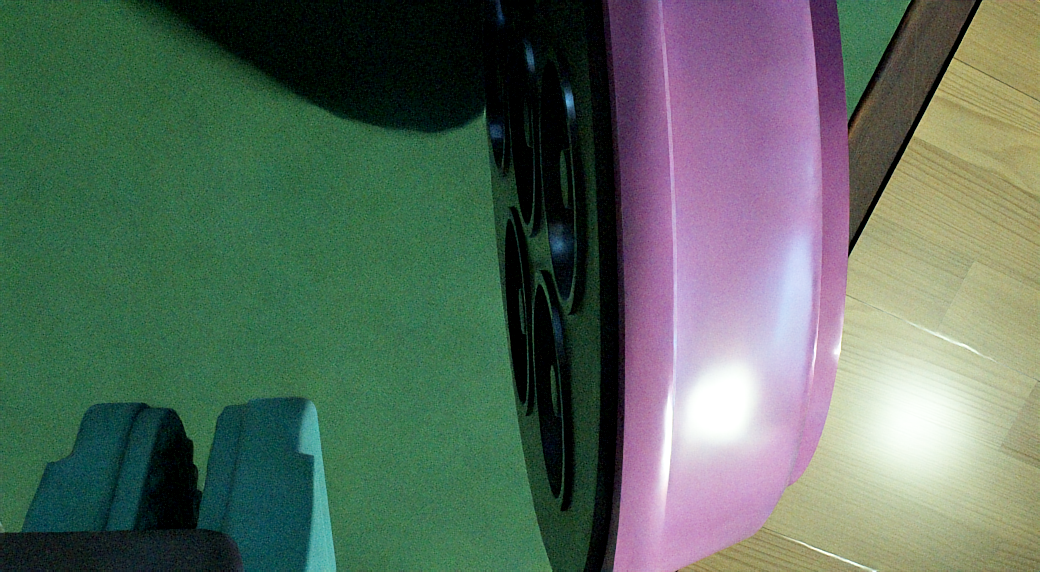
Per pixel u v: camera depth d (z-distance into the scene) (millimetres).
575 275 355
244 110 555
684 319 336
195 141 556
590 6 330
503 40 478
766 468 370
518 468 597
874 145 582
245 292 570
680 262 332
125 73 548
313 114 558
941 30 575
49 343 566
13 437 573
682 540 379
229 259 567
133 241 561
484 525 600
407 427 588
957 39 576
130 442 214
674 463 353
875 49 575
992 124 1357
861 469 1418
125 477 208
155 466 214
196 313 570
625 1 320
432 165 567
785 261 343
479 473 595
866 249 1370
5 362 566
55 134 550
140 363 572
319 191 565
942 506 1436
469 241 575
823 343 367
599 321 337
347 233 569
